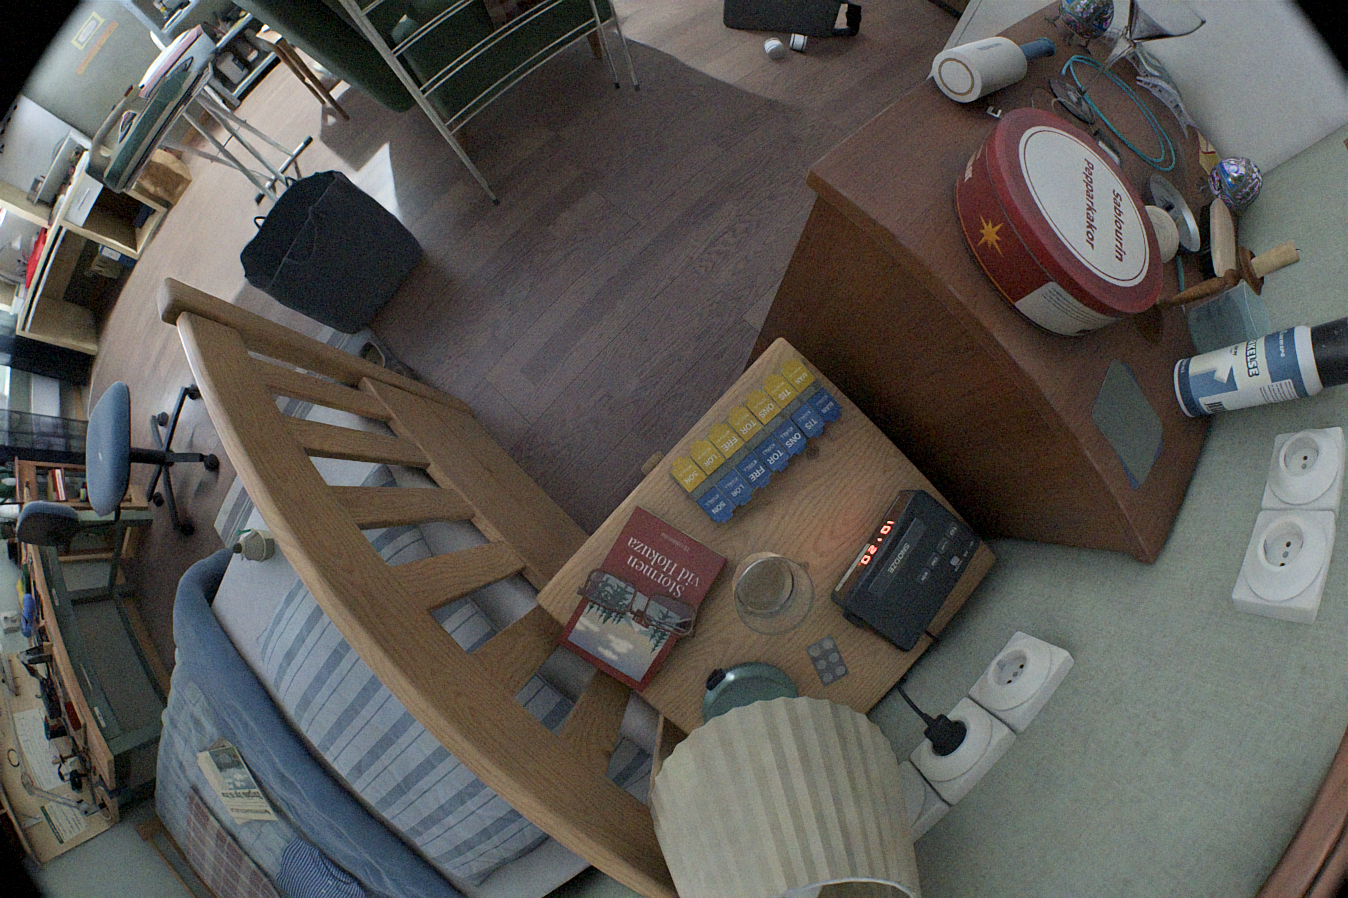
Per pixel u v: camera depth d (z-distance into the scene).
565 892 0.669
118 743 0.471
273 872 0.571
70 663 0.420
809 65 1.188
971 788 0.309
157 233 1.203
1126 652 0.264
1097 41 0.301
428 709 0.278
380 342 1.150
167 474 1.039
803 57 1.190
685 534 0.498
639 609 0.495
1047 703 0.309
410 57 0.707
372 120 1.194
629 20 1.201
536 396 1.150
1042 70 0.295
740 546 0.518
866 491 0.519
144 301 1.186
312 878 0.543
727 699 0.432
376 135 1.190
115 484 0.712
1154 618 0.255
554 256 1.163
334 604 0.280
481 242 1.167
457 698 0.310
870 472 0.520
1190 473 0.279
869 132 0.289
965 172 0.265
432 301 1.162
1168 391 0.281
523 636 0.487
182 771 0.574
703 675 0.513
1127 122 0.294
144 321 1.181
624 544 0.498
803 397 0.522
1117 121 0.293
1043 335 0.283
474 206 1.172
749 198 1.167
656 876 0.281
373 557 0.362
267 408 0.360
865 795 0.225
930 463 0.557
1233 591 0.176
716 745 0.287
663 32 1.197
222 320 0.359
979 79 0.250
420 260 1.167
